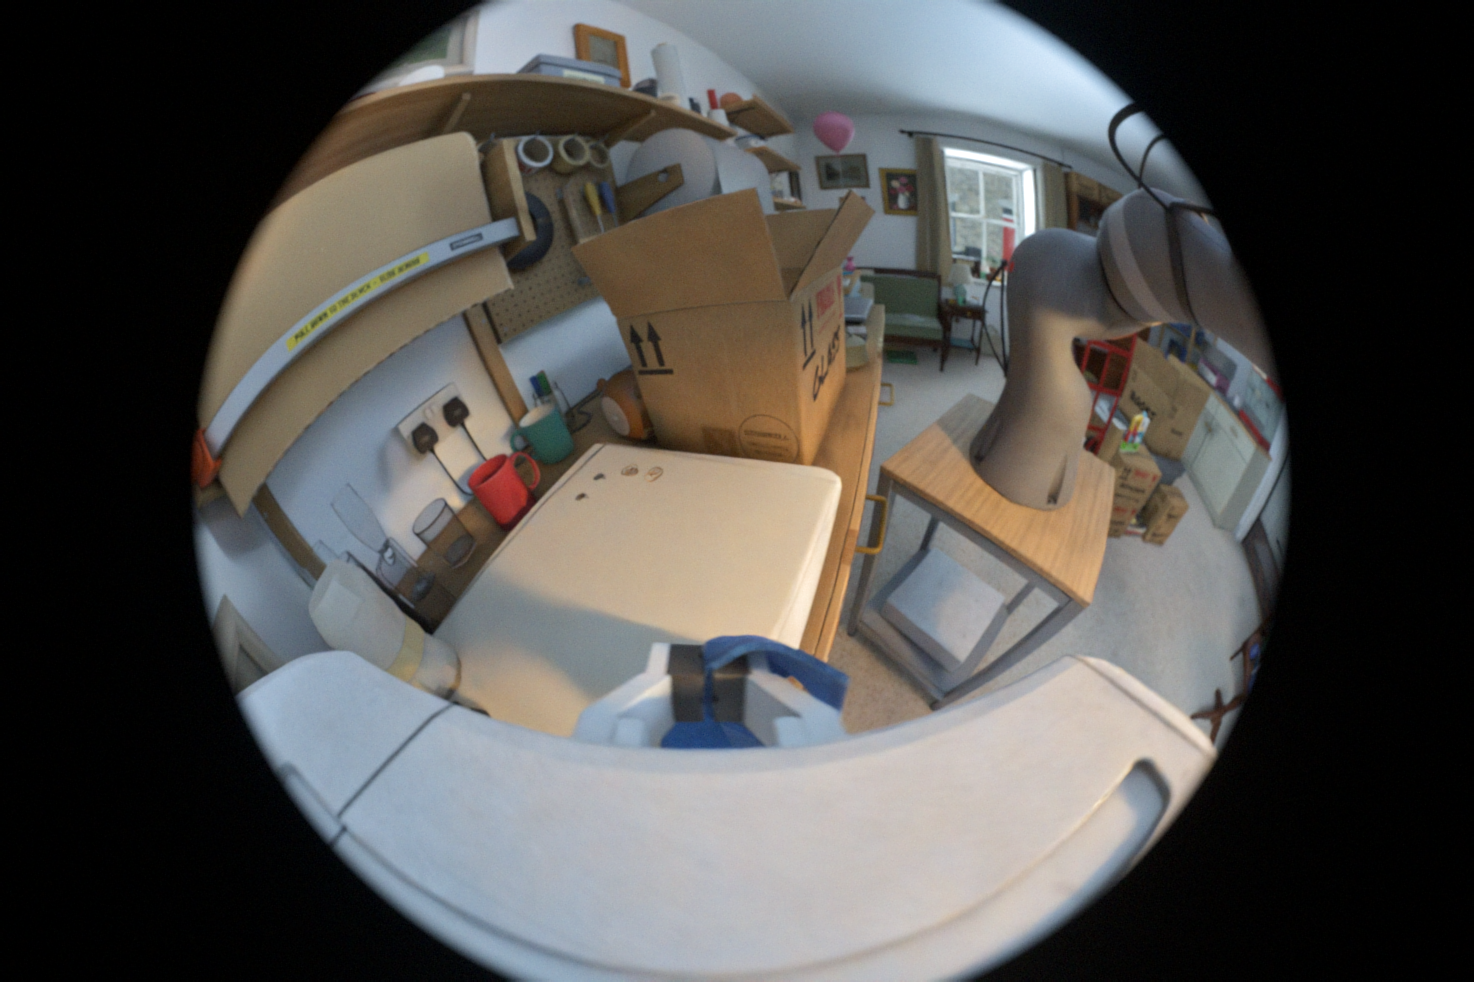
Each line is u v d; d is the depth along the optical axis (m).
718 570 0.284
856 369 0.656
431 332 0.405
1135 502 0.804
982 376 2.330
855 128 1.718
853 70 0.834
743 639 0.078
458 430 0.513
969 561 1.169
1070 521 0.379
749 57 0.755
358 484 0.317
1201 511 0.692
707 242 0.242
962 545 1.234
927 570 0.936
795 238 0.476
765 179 0.834
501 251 0.324
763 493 0.348
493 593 0.293
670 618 0.254
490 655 0.234
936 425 0.629
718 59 0.738
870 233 2.477
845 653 1.022
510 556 0.333
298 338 0.082
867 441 0.466
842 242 0.316
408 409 0.400
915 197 2.019
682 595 0.269
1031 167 1.192
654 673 0.071
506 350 0.580
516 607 0.277
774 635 0.232
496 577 0.310
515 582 0.302
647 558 0.305
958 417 0.639
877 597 1.009
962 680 0.728
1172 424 0.626
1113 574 0.852
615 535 0.334
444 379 0.460
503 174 0.232
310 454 0.213
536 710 0.195
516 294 0.533
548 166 0.451
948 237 2.096
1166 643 0.463
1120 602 0.747
